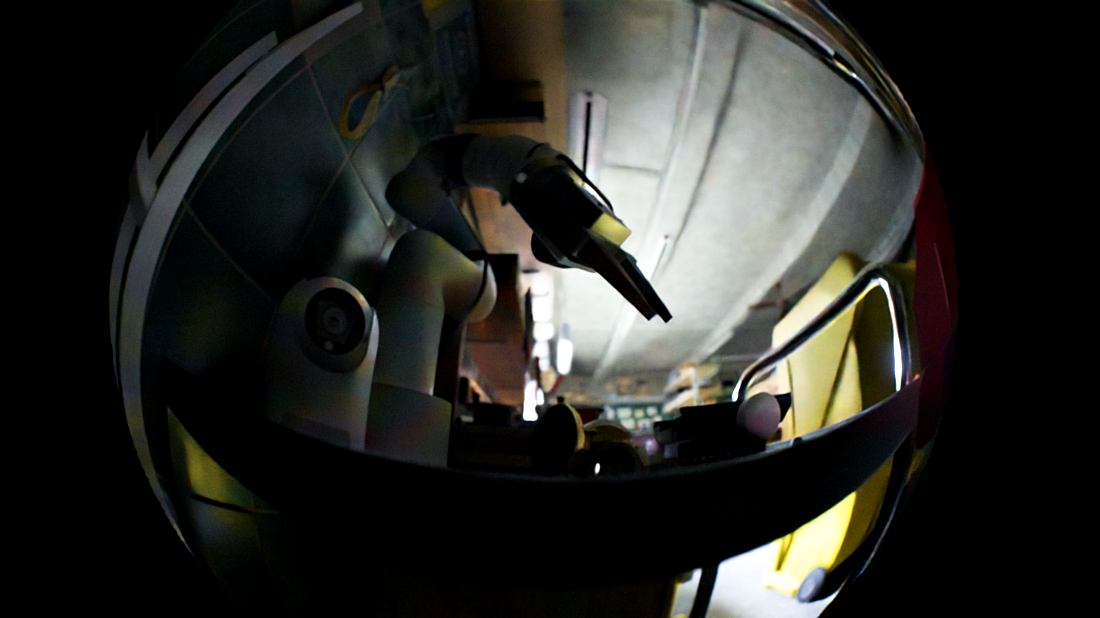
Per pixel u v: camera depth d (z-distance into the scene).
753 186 2.501
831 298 0.727
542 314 2.129
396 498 0.079
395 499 0.079
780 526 0.062
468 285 0.419
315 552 0.271
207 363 0.182
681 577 0.680
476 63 1.094
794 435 0.911
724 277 3.950
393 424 0.258
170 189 0.050
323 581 0.248
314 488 0.079
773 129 1.858
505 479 0.082
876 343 0.581
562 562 0.069
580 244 0.263
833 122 1.446
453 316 0.445
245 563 0.109
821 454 0.071
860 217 2.299
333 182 0.412
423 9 0.525
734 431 0.222
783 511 0.065
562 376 1.610
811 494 0.065
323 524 0.072
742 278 3.927
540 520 0.076
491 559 0.070
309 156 0.338
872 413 0.071
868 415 0.071
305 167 0.335
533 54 1.154
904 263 2.336
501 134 0.972
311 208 0.367
